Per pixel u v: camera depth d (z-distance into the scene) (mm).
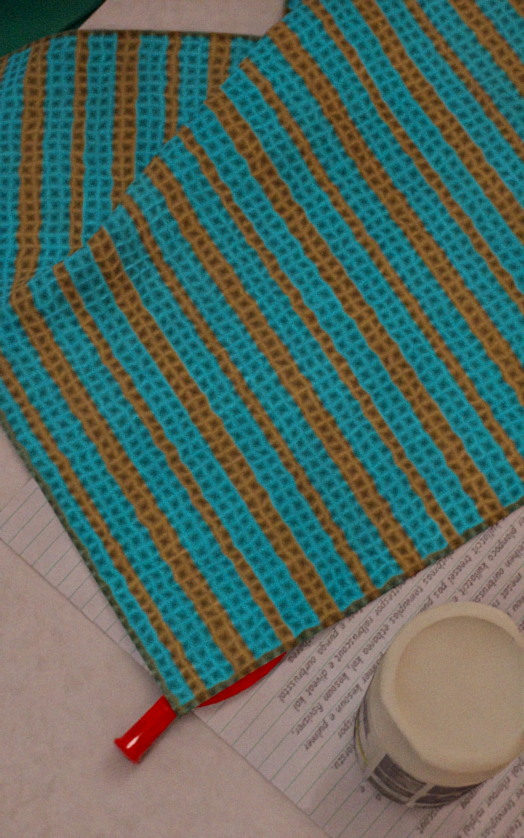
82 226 942
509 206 943
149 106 960
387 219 942
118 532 899
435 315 928
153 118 958
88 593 893
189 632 878
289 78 947
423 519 900
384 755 738
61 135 956
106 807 866
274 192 944
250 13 977
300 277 934
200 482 905
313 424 913
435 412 914
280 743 873
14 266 937
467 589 893
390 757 726
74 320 925
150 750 873
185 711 867
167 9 978
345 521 900
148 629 882
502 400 916
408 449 909
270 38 954
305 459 908
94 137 956
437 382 918
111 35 971
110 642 887
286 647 876
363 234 940
